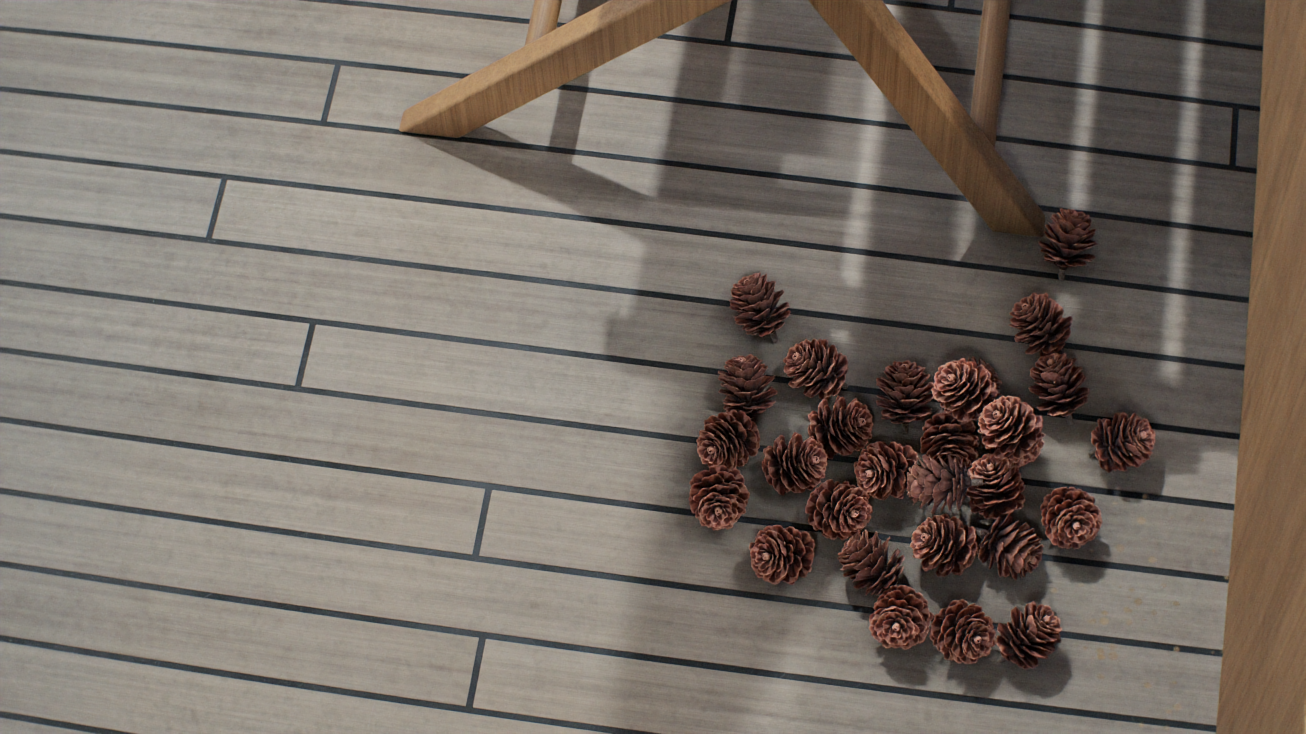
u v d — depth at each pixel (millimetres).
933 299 2001
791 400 1968
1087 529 1876
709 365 1983
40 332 2013
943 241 2022
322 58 2114
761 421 1962
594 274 2019
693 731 1859
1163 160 2049
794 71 2093
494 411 1972
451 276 2023
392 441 1964
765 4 2122
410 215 2047
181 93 2103
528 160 2065
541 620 1899
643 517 1931
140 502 1948
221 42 2123
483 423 1968
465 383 1983
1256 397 1432
